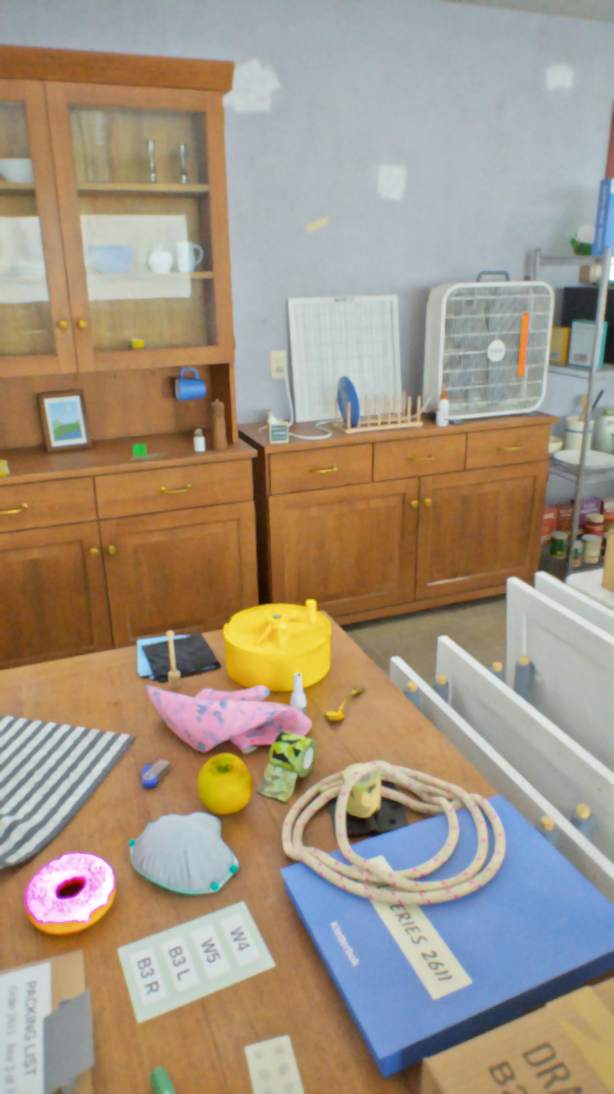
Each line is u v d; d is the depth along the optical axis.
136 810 1.038
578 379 3.649
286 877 0.879
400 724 1.221
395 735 1.193
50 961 0.809
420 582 3.170
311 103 2.776
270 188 2.824
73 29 2.429
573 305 3.270
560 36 3.041
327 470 2.780
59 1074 0.685
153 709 1.274
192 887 0.895
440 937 0.797
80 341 2.456
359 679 1.355
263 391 3.080
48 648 2.662
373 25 2.764
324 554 2.951
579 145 3.235
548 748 1.245
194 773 1.112
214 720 1.142
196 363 2.620
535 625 1.538
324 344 3.061
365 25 2.754
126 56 2.202
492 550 3.258
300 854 0.900
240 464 2.694
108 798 1.062
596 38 3.101
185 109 2.346
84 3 2.416
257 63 2.663
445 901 0.842
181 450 2.701
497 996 0.731
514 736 1.343
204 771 1.021
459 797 1.001
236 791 1.000
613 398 3.769
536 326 3.049
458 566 3.218
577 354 3.150
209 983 0.784
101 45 2.473
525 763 1.323
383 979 0.751
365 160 2.919
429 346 2.987
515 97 3.057
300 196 2.874
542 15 2.985
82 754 1.153
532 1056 0.618
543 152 3.184
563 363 3.250
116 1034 0.733
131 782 1.094
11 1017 0.748
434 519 3.095
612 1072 0.604
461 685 1.495
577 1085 0.595
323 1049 0.716
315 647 1.319
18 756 1.150
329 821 1.012
